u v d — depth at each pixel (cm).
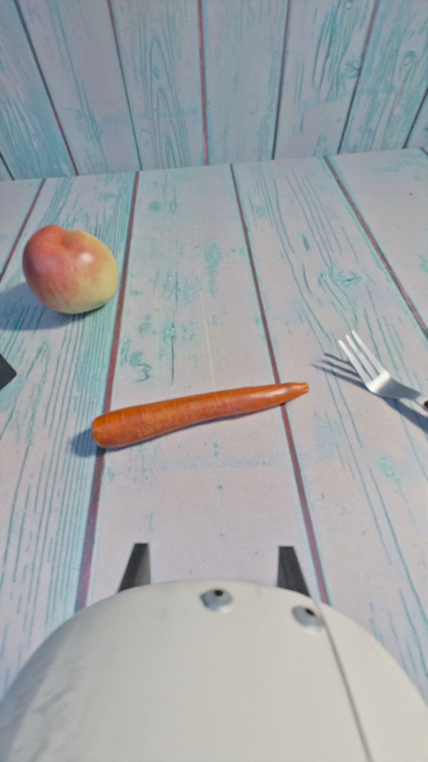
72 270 27.4
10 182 49.8
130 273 36.3
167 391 27.4
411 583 19.1
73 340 31.1
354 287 33.3
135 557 8.3
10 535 21.7
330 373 27.6
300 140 47.7
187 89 42.2
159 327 31.5
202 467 23.6
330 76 42.0
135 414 23.2
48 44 38.3
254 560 20.2
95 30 37.5
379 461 23.2
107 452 24.6
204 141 47.1
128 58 39.6
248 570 19.9
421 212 40.0
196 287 34.5
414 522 20.9
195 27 37.7
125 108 43.5
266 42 39.1
